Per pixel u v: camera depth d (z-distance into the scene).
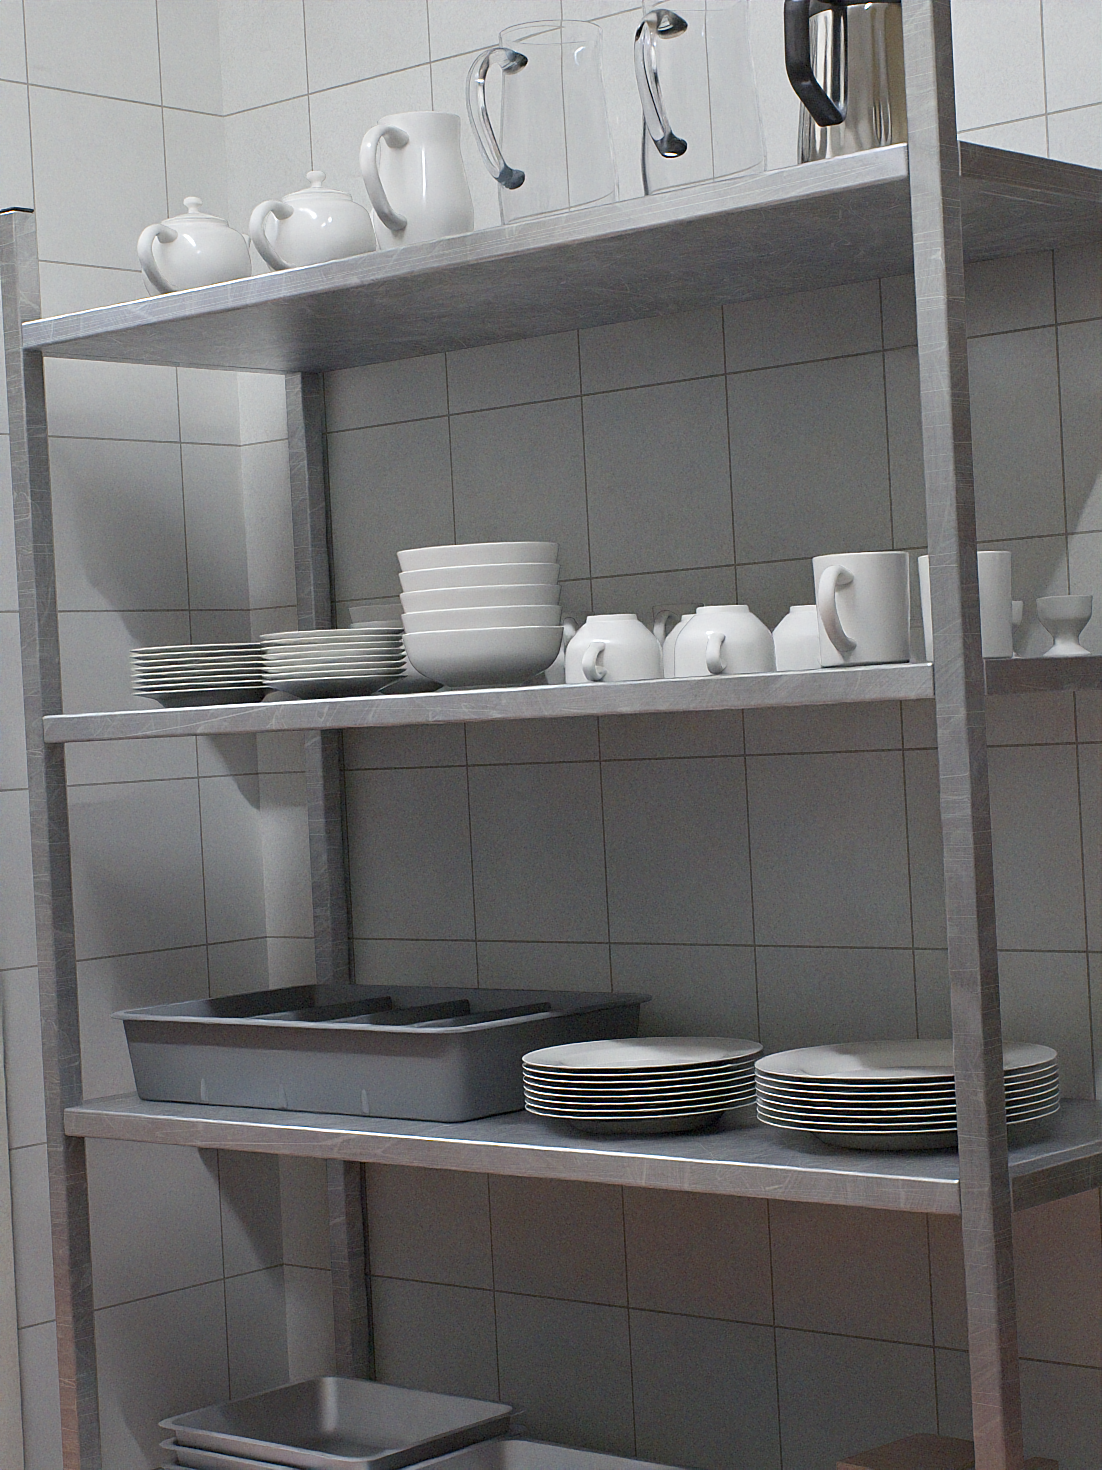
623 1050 2.817
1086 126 2.726
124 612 3.368
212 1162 3.442
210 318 2.911
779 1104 2.523
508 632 2.754
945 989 2.870
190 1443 3.107
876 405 2.896
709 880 3.062
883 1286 2.934
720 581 3.035
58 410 3.305
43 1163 3.253
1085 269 2.732
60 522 3.301
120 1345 3.328
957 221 2.324
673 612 2.923
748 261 2.718
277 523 3.478
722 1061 2.673
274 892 3.508
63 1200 3.091
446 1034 2.798
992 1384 2.321
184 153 3.462
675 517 3.072
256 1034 2.974
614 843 3.147
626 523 3.117
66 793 3.295
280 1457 3.013
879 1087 2.456
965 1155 2.329
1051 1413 2.809
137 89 3.410
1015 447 2.791
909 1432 2.921
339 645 2.882
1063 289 2.749
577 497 3.162
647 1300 3.142
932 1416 2.901
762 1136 2.623
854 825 2.934
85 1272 3.105
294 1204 3.507
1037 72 2.758
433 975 3.336
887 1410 2.937
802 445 2.958
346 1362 3.406
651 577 3.097
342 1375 3.411
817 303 2.939
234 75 3.495
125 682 3.365
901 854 2.898
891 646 2.435
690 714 3.069
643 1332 3.148
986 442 2.812
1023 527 2.788
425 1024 2.947
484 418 3.248
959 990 2.326
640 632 2.640
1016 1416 2.331
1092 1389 2.778
